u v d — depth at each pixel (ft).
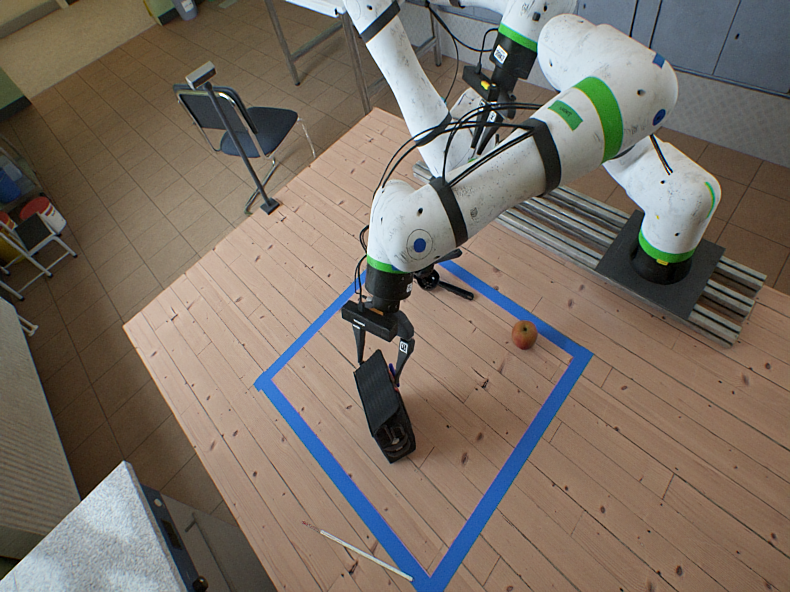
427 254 2.081
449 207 2.022
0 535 4.466
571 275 3.887
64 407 7.707
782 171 7.574
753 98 7.363
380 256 2.501
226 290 4.617
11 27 21.293
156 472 6.657
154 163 11.822
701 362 3.235
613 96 2.010
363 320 2.587
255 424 3.660
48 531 4.947
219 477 3.458
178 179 11.145
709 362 3.224
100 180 11.869
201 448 3.632
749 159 7.869
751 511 2.671
